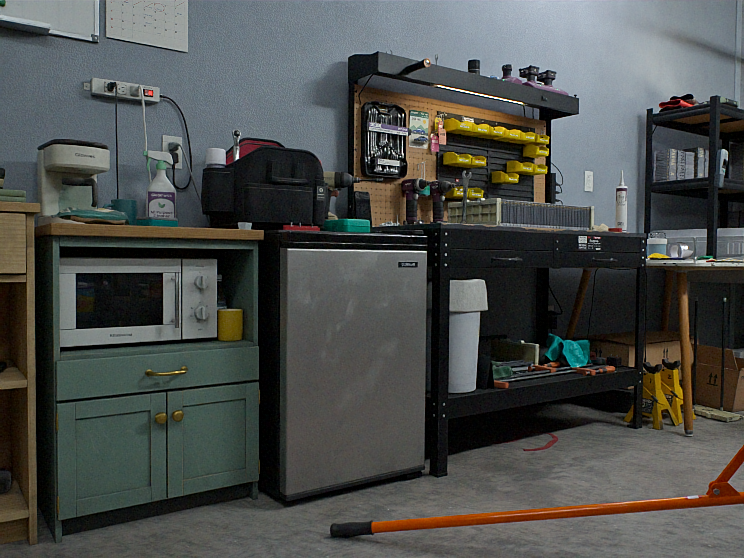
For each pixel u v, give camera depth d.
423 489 2.152
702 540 1.772
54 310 1.699
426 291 2.238
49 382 1.762
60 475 1.703
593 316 3.744
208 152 2.048
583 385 2.716
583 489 2.163
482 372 2.492
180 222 2.355
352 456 2.083
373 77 2.817
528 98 3.020
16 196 1.678
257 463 2.026
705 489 2.170
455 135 3.024
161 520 1.877
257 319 2.030
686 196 4.115
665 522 1.893
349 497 2.074
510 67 3.058
